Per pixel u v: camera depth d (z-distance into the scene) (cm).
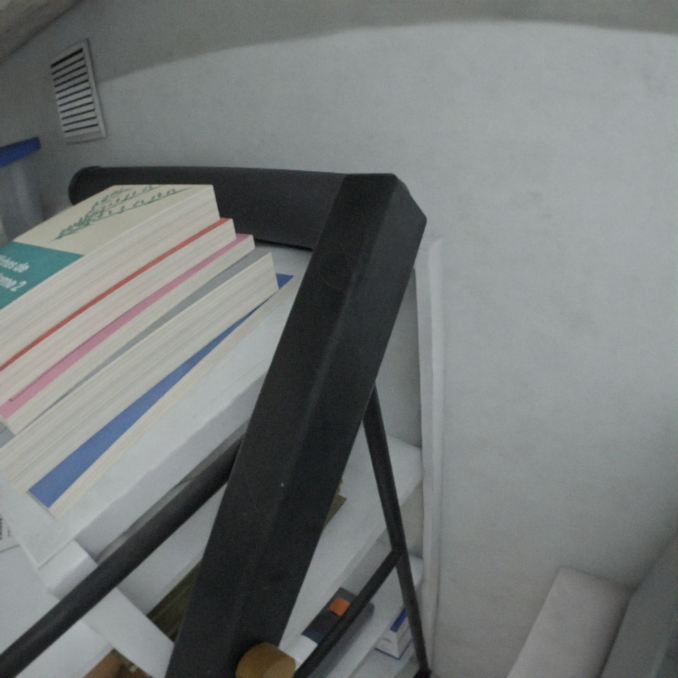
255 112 58.5
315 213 46.2
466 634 100.2
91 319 30.3
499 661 99.8
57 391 27.2
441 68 42.5
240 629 25.0
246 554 26.0
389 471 46.5
